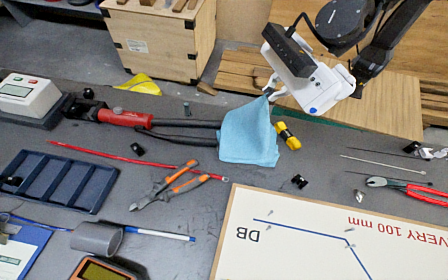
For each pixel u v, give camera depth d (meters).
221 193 0.575
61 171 0.574
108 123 0.684
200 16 1.612
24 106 0.591
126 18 1.569
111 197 0.563
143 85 1.550
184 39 1.614
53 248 0.500
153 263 0.488
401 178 0.608
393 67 2.135
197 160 0.624
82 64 2.148
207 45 1.992
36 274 0.474
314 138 0.671
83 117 0.694
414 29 1.861
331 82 0.396
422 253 0.497
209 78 2.081
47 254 0.494
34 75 0.787
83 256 0.493
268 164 0.612
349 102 0.837
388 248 0.500
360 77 0.784
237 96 1.969
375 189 0.590
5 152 0.624
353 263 0.482
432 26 1.822
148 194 0.570
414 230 0.522
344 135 0.680
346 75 0.394
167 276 0.476
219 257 0.483
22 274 0.470
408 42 1.944
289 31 0.389
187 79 1.943
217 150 0.637
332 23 0.346
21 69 2.091
